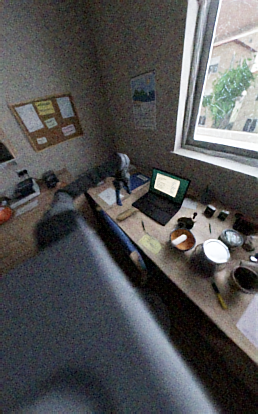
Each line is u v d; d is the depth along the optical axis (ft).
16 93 2.668
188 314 2.978
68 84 3.229
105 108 4.288
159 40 1.934
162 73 2.257
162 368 0.199
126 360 0.213
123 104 3.650
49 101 3.165
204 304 1.474
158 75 2.341
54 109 3.351
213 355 2.308
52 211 0.894
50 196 3.391
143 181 3.911
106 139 5.028
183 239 2.053
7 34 2.068
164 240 2.327
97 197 3.706
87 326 0.266
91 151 4.909
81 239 0.471
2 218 2.738
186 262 1.943
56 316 0.288
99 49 3.059
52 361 0.223
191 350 2.446
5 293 0.345
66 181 3.913
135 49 2.352
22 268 0.407
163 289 3.567
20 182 3.595
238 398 1.800
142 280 3.123
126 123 4.070
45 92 3.017
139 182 3.903
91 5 2.436
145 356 0.214
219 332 1.825
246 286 1.438
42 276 0.377
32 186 3.378
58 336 0.256
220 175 2.519
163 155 3.596
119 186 1.921
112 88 3.596
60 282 0.356
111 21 2.341
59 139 3.900
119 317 0.273
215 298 1.495
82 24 2.646
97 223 5.059
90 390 0.185
